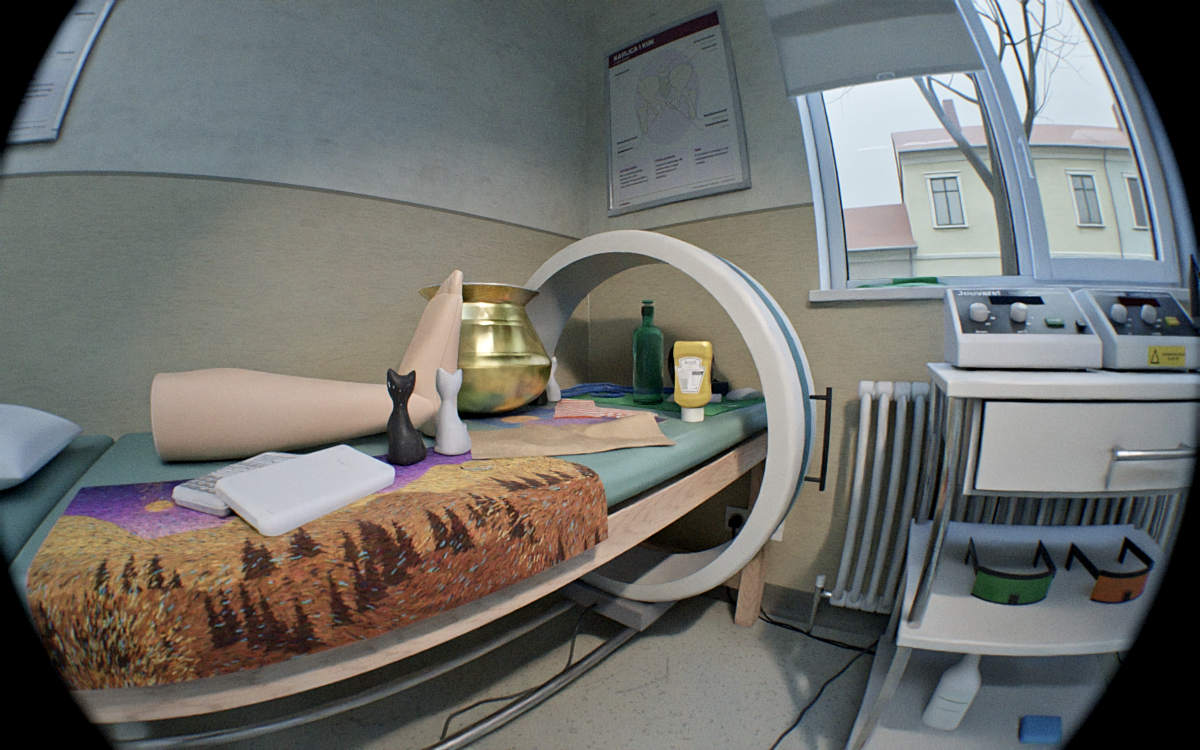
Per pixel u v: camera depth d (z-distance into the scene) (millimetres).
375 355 995
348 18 827
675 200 1315
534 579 422
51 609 71
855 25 841
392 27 934
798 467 704
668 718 722
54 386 374
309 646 216
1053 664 340
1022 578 326
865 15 811
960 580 443
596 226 1562
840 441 1005
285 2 677
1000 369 467
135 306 539
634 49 1397
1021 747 215
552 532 405
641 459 544
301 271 842
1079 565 315
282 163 777
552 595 1297
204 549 199
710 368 772
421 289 773
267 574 211
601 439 621
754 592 1040
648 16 1347
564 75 1478
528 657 964
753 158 1142
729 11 1125
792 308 1095
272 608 204
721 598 1221
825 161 1141
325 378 895
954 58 665
